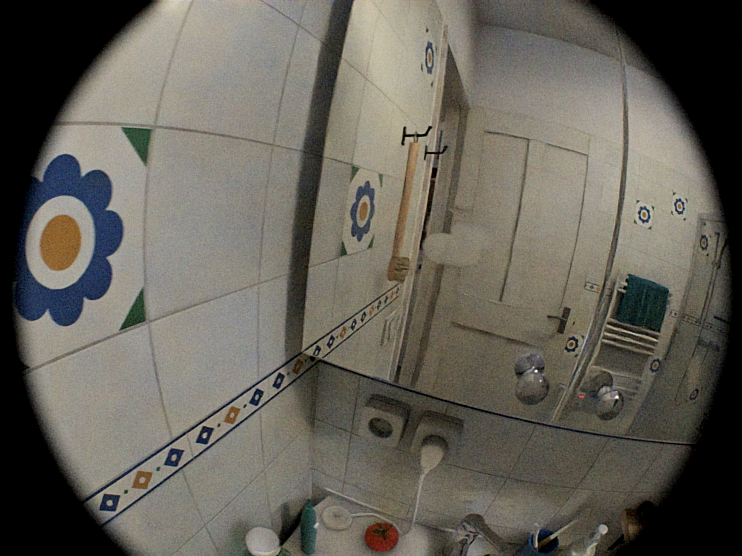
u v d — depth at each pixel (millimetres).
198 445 290
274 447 457
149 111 163
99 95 117
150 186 189
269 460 448
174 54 157
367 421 495
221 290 295
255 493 419
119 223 171
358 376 529
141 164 174
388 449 544
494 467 477
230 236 290
